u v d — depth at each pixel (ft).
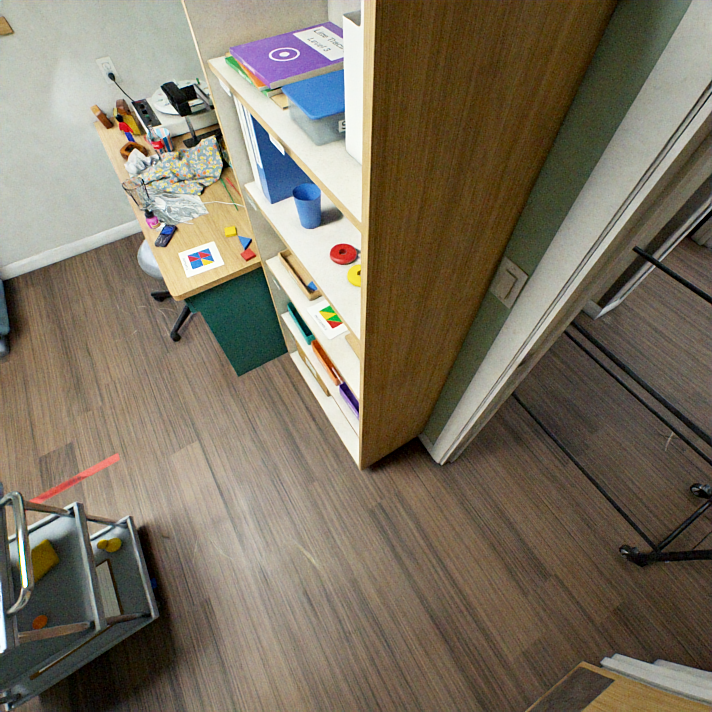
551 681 4.519
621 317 7.355
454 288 2.631
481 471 5.828
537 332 2.710
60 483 5.809
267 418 6.336
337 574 5.122
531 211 2.277
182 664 4.641
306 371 6.438
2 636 2.617
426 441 5.861
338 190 1.977
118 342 7.189
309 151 2.175
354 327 2.818
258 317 5.837
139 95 6.970
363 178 1.523
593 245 2.022
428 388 4.184
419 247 2.024
